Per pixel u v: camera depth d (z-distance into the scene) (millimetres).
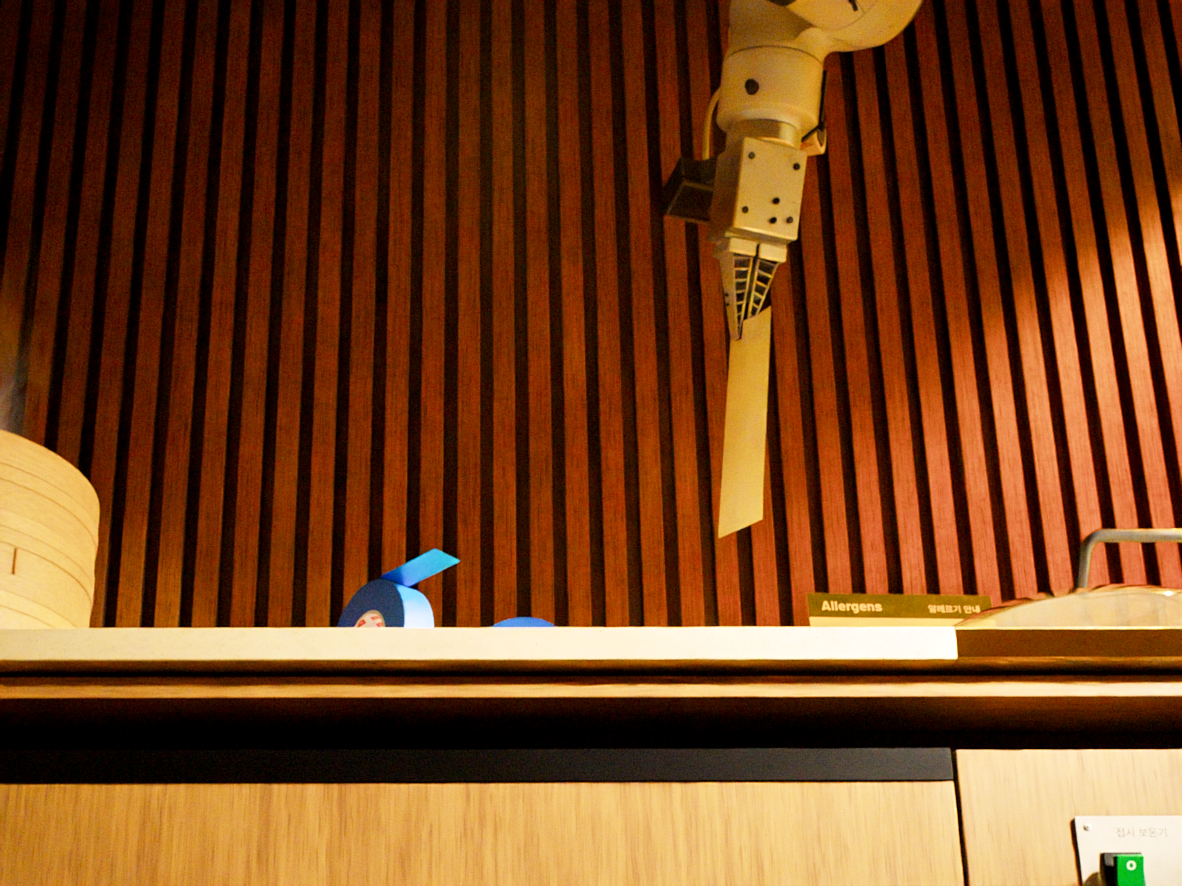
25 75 1737
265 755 820
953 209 1678
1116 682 826
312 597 1523
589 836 810
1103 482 1591
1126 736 891
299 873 801
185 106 1726
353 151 1710
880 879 804
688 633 820
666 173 1688
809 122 1172
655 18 1754
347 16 1749
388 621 933
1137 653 820
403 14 1751
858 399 1602
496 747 883
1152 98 1730
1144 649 820
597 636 818
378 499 1576
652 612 1523
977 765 825
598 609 1541
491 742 884
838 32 1110
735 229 1170
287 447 1576
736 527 1182
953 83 1734
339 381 1619
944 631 822
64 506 1166
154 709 836
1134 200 1690
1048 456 1584
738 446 1190
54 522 1155
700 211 1304
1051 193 1687
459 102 1714
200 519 1548
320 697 817
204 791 815
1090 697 826
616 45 1761
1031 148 1705
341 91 1716
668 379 1625
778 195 1169
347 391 1615
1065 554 1549
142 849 804
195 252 1648
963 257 1677
